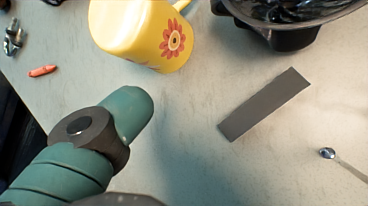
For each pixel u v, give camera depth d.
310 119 0.183
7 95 1.751
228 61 0.218
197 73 0.237
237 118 0.190
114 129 0.092
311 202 0.183
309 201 0.184
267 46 0.199
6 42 0.455
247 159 0.210
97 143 0.082
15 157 2.311
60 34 0.371
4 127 1.929
